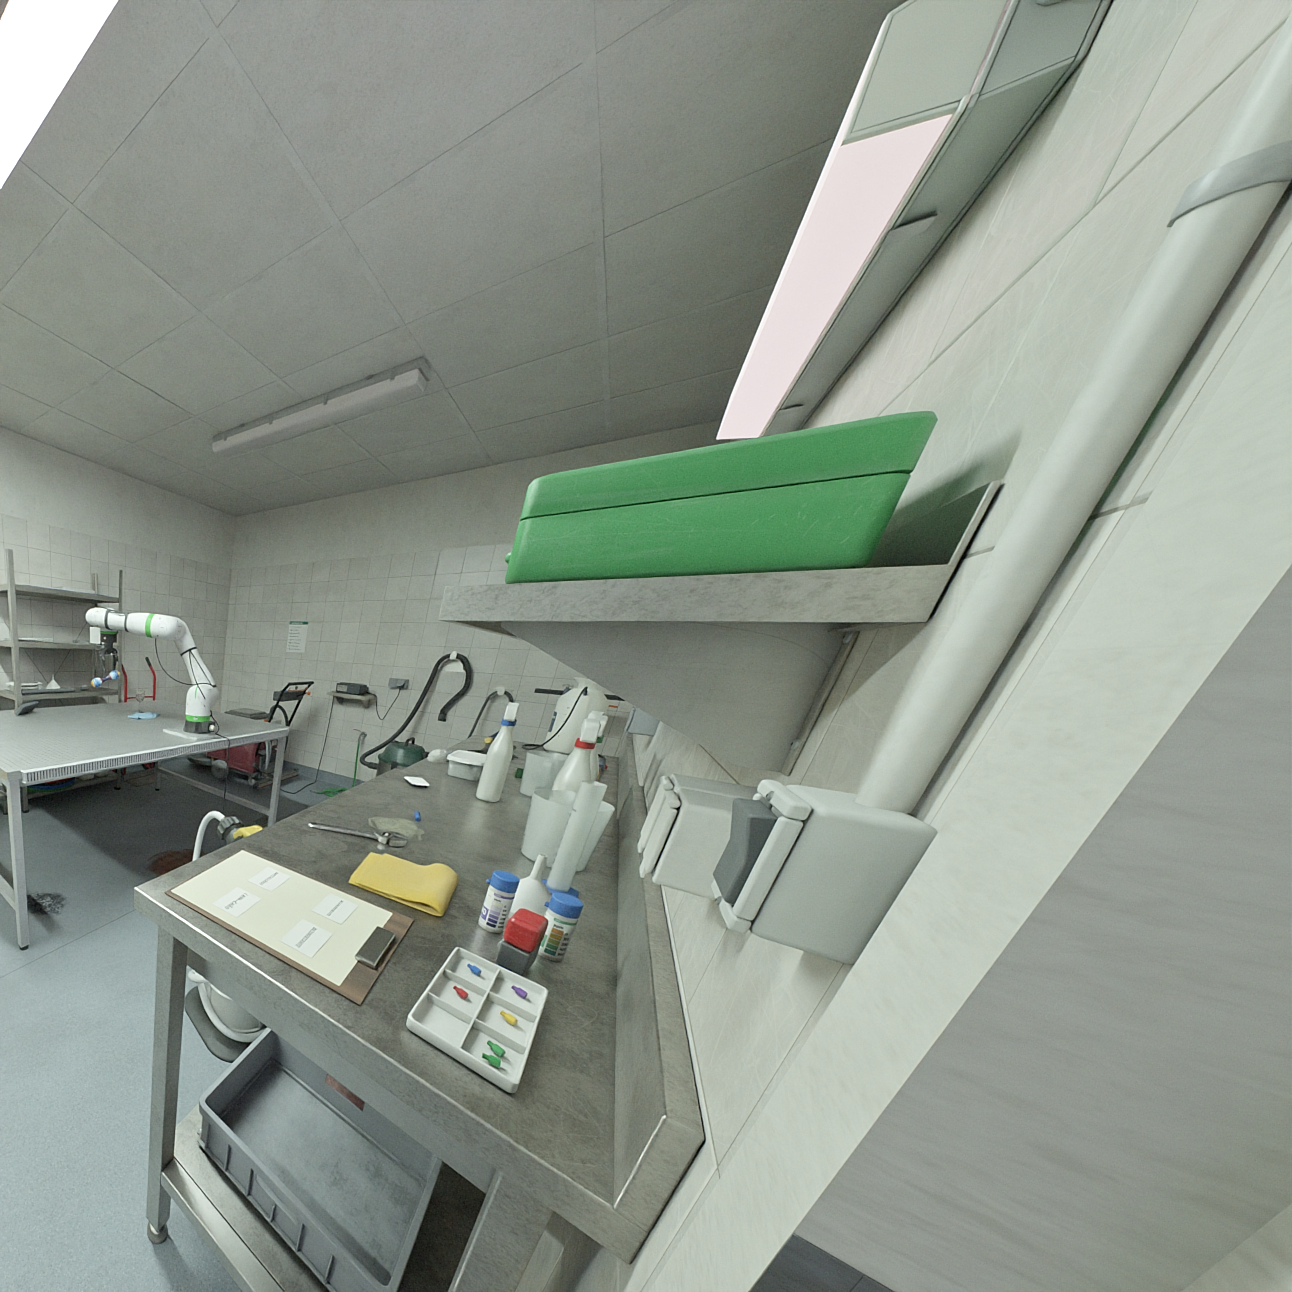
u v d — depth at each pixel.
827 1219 0.175
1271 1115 0.117
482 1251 0.431
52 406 2.541
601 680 0.419
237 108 1.081
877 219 0.386
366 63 0.986
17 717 2.572
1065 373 0.206
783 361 0.570
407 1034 0.464
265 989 0.540
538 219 1.315
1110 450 0.161
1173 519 0.133
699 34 0.914
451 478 3.185
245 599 4.636
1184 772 0.117
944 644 0.192
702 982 0.371
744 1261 0.203
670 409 2.249
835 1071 0.188
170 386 2.279
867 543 0.256
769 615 0.276
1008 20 0.289
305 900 0.695
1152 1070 0.126
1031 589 0.175
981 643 0.184
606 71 0.979
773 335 0.532
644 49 0.940
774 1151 0.208
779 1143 0.206
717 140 1.095
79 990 1.627
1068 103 0.280
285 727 2.705
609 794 1.424
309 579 4.091
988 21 0.295
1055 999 0.135
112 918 2.055
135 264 1.545
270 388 2.250
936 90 0.310
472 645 3.271
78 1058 1.365
